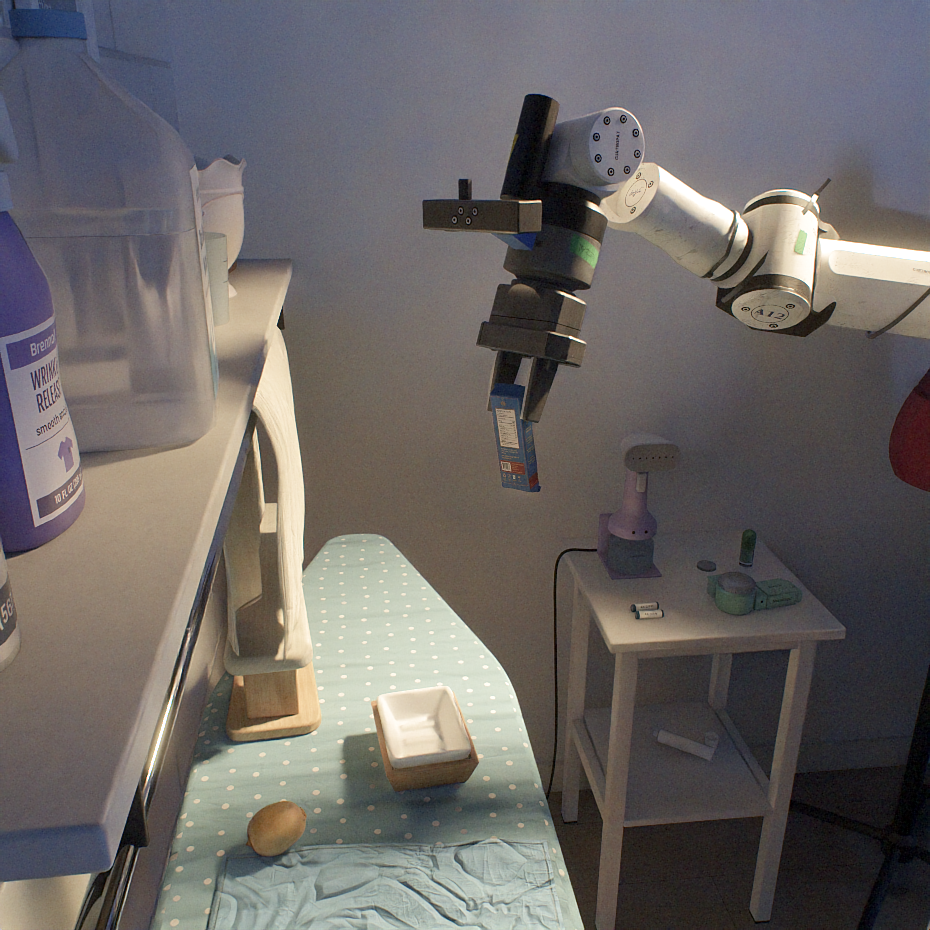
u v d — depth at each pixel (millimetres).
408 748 970
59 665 361
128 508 499
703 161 1684
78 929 339
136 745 323
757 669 2149
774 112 1667
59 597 410
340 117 1582
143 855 1114
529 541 1945
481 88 1591
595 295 1756
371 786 949
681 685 2140
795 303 919
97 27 1068
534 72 1592
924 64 1667
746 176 1705
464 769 935
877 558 2068
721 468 1933
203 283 582
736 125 1667
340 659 1163
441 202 809
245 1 1499
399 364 1762
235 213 988
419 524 1899
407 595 1313
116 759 309
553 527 1939
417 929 782
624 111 812
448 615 1263
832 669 2175
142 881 1106
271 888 823
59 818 285
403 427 1813
